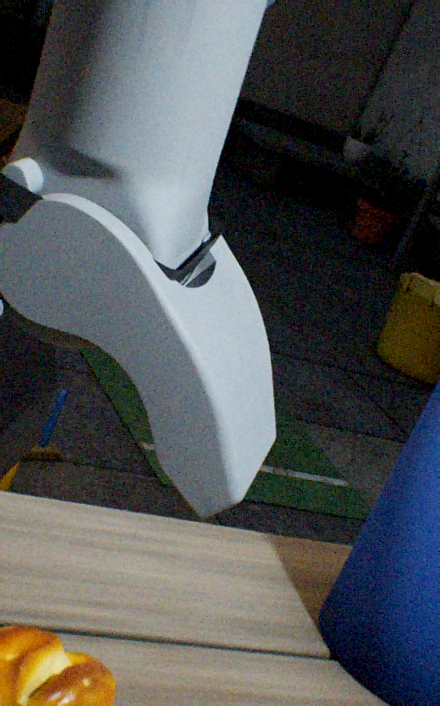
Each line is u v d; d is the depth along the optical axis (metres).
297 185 6.675
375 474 3.212
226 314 0.424
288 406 3.415
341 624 0.721
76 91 0.381
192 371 0.389
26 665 0.521
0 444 0.440
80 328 0.393
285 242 5.278
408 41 6.679
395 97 6.670
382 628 0.697
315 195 6.615
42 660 0.534
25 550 0.691
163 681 0.630
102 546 0.730
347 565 0.740
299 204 6.193
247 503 2.733
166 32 0.370
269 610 0.741
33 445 0.486
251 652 0.690
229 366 0.410
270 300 4.345
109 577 0.701
